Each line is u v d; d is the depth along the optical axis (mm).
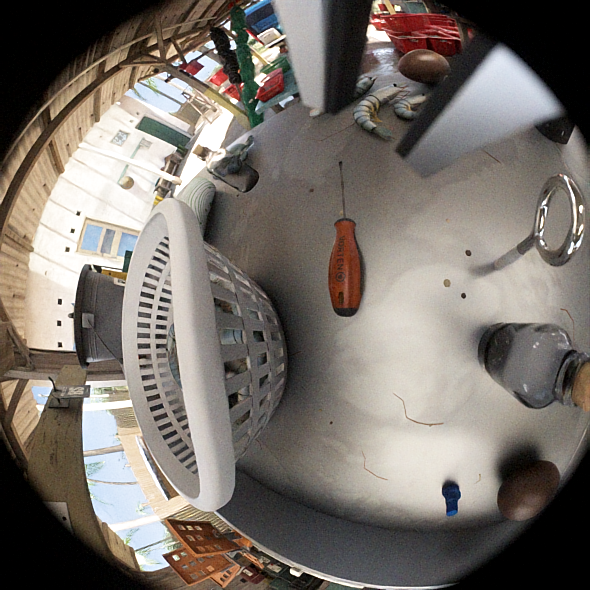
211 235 280
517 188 63
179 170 3694
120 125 1928
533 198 53
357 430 130
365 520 97
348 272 125
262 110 1027
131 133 2338
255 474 187
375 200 142
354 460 125
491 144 70
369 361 134
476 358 89
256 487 170
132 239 3250
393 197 133
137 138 2561
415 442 101
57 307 1583
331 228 163
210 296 66
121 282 322
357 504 109
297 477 152
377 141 140
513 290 75
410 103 105
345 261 127
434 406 100
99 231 2463
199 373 53
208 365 56
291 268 183
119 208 2750
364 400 132
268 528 97
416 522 66
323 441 144
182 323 56
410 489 88
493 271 86
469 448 72
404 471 98
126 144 2359
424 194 117
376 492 104
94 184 1998
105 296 262
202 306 62
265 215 213
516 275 73
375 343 134
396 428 113
